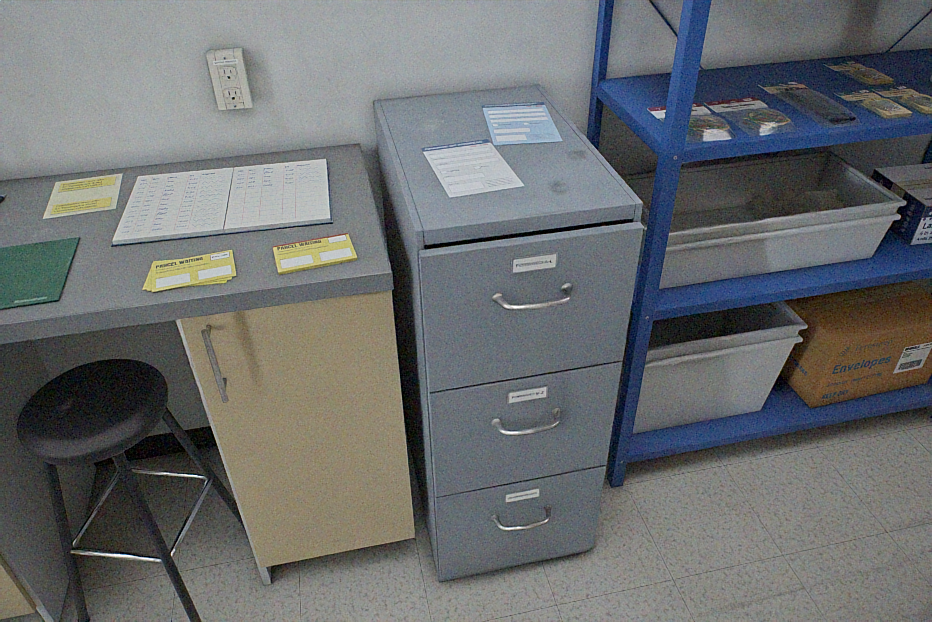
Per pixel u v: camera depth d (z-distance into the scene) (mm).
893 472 2039
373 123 1669
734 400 2013
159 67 1495
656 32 1688
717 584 1768
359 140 1686
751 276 1747
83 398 1442
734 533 1885
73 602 1755
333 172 1564
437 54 1606
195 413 2047
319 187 1485
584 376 1424
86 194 1496
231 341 1302
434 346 1291
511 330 1309
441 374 1336
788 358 2140
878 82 1659
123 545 1883
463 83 1659
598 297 1308
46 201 1477
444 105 1600
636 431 2006
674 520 1920
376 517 1691
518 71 1671
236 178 1523
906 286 2121
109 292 1213
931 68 1746
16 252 1312
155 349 1888
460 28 1583
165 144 1592
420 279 1218
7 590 1562
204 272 1251
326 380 1406
